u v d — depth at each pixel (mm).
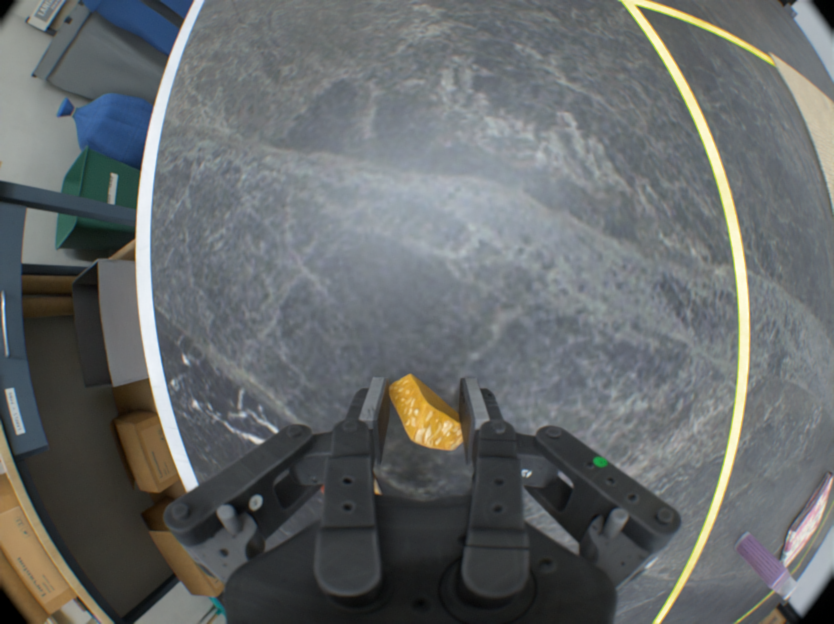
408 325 157
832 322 91
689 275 132
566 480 146
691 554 126
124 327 674
